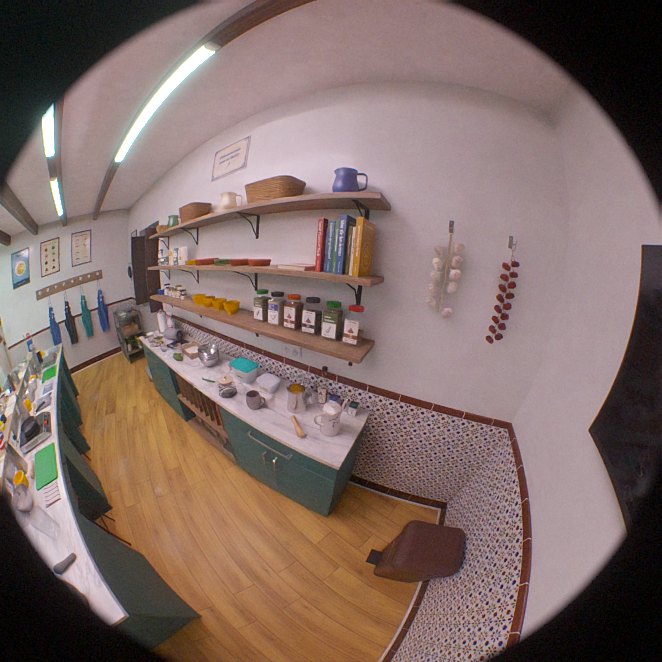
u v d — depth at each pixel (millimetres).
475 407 964
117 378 2379
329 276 869
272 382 1356
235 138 1072
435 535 699
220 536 982
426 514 1258
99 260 2250
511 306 708
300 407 1206
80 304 2056
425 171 726
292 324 1160
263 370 1625
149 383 2488
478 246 744
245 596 567
